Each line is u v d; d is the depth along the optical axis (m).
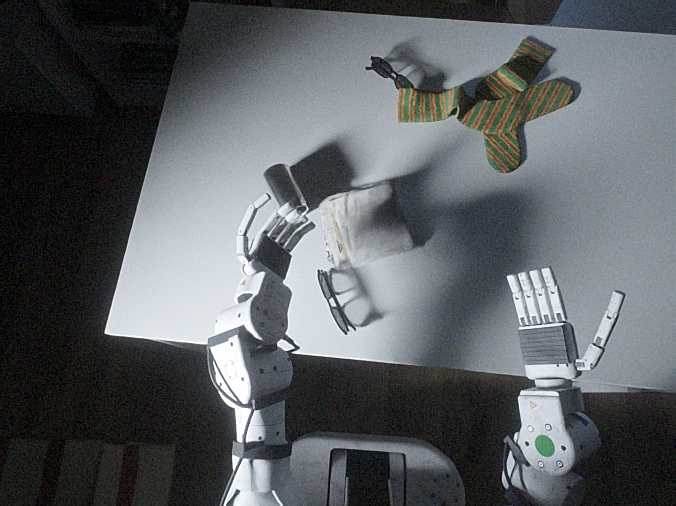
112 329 0.868
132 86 1.826
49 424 1.518
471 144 0.983
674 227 0.919
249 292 0.705
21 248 1.711
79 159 1.826
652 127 0.991
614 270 0.893
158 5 1.384
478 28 1.079
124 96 1.820
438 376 1.553
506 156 0.965
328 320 0.869
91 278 1.672
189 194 0.953
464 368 0.839
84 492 1.449
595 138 0.984
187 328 0.867
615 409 1.514
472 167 0.966
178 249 0.916
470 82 1.032
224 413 1.523
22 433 1.510
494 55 1.054
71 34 1.520
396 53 1.059
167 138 0.995
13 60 1.529
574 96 1.013
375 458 1.148
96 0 1.432
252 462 0.652
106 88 1.778
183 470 1.471
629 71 1.037
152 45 1.820
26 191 1.784
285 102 1.021
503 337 0.855
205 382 1.555
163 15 1.421
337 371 1.561
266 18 1.095
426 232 0.922
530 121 0.999
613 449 1.476
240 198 0.949
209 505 1.439
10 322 1.625
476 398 1.529
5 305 1.645
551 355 0.658
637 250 0.905
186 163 0.976
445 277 0.892
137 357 1.583
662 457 1.468
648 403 1.519
